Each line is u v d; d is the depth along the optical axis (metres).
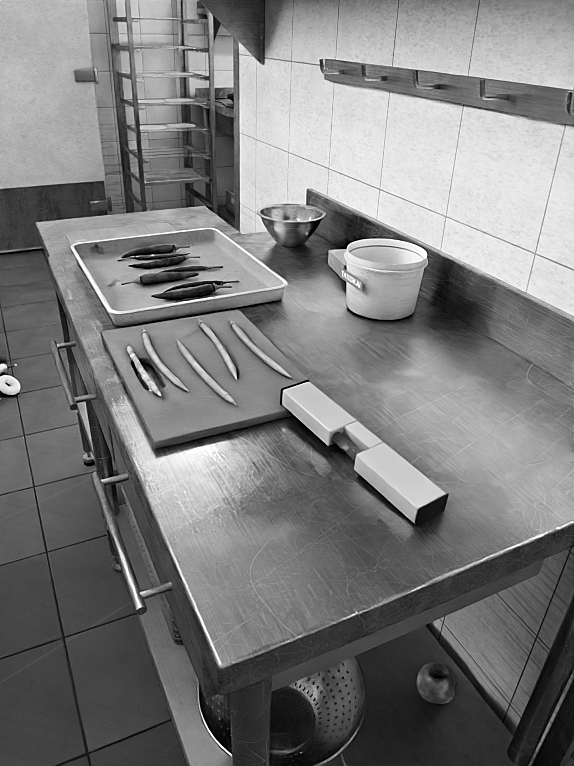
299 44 1.319
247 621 0.484
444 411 0.761
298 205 1.346
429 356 0.887
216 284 1.058
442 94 0.943
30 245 3.760
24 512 1.794
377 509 0.603
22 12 3.175
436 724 1.079
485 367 0.863
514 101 0.821
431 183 1.023
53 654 1.393
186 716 1.078
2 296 3.167
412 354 0.891
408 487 0.595
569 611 0.839
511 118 0.842
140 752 1.210
